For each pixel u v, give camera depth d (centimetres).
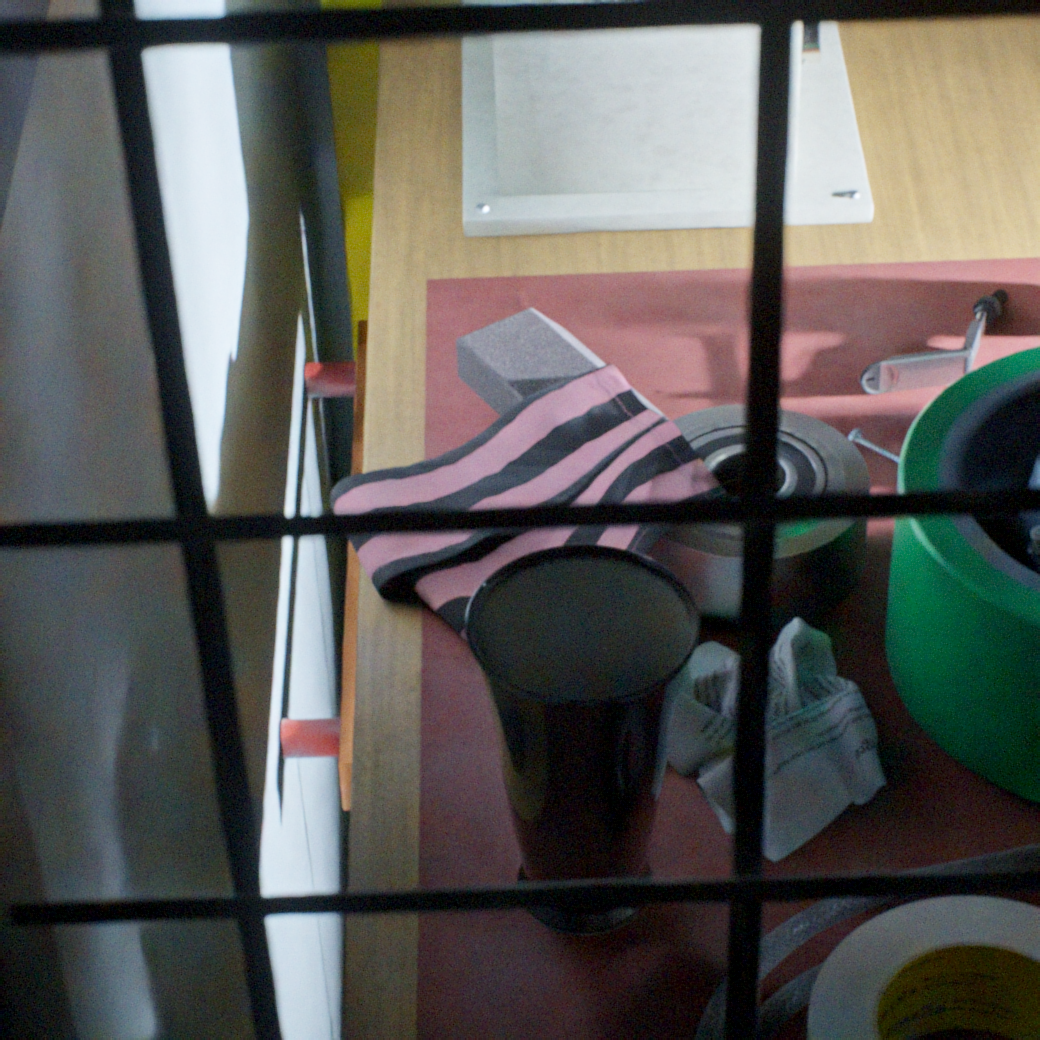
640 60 143.7
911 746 118.4
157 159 21.8
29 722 82.8
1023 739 112.9
